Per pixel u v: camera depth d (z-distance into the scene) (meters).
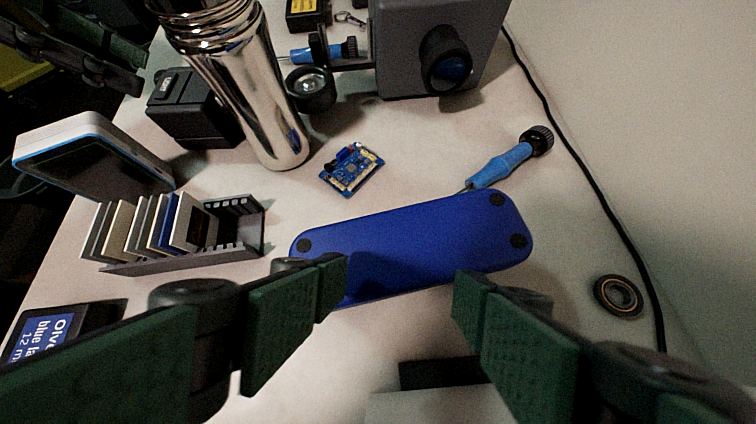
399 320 0.199
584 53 0.249
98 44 0.283
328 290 0.097
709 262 0.171
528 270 0.210
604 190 0.242
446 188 0.249
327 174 0.255
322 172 0.262
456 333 0.193
